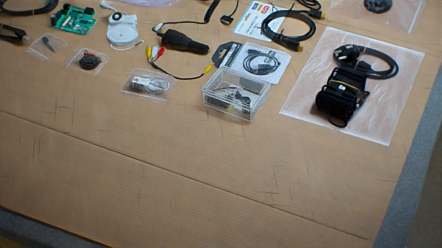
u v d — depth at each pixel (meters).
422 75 1.828
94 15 1.949
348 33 1.923
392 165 1.638
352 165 1.635
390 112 1.743
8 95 1.752
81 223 1.519
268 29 1.905
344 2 2.007
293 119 1.721
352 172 1.622
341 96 1.714
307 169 1.625
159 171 1.613
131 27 1.904
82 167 1.615
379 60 1.859
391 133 1.699
